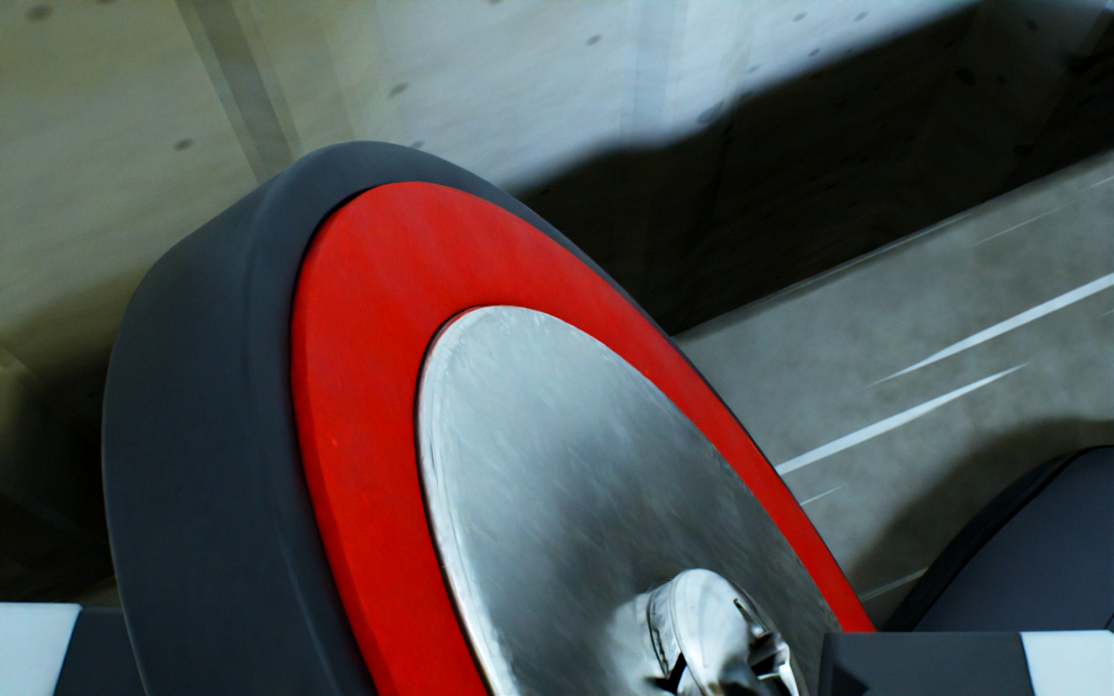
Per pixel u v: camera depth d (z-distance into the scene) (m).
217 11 0.359
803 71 0.540
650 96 0.498
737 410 0.445
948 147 0.647
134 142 0.405
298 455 0.127
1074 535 0.415
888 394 0.445
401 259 0.147
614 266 0.645
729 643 0.145
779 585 0.165
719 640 0.145
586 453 0.151
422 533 0.132
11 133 0.378
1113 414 0.444
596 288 0.170
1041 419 0.444
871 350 0.446
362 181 0.151
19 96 0.365
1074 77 0.555
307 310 0.135
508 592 0.134
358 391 0.134
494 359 0.148
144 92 0.385
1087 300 0.448
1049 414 0.444
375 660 0.122
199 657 0.123
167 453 0.129
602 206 0.580
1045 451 0.443
